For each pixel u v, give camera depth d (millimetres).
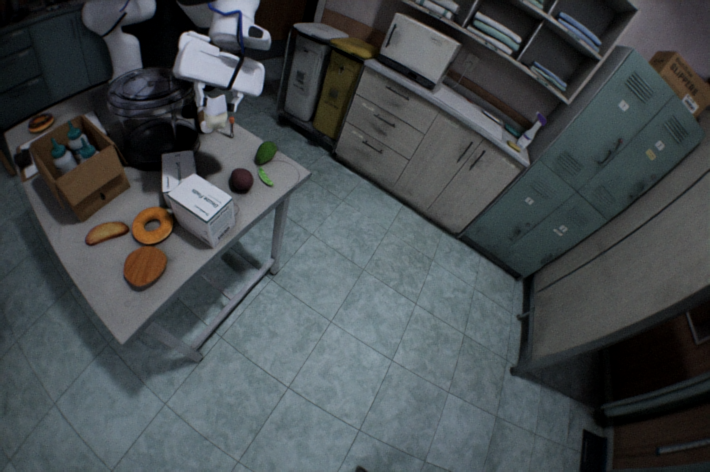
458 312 1613
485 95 1657
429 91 1455
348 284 1474
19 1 677
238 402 919
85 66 1368
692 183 779
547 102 1474
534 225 1613
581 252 1478
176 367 901
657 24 789
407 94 1477
